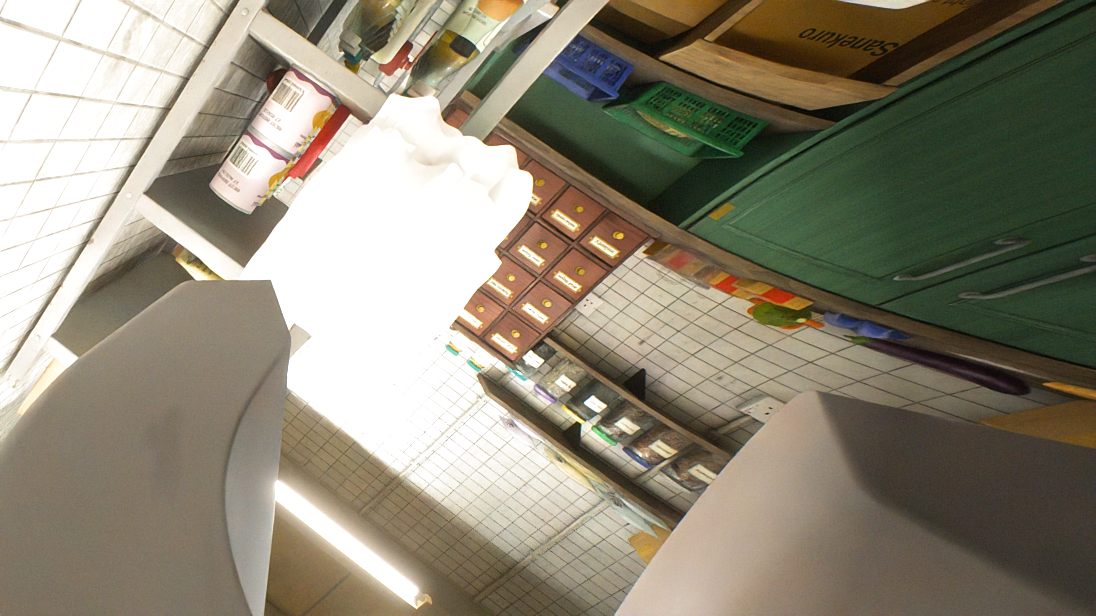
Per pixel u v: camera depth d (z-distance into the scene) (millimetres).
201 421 65
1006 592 56
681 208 2302
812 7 2087
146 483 57
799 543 66
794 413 79
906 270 2146
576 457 2627
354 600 3387
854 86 1893
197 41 834
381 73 2015
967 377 2352
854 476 64
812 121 2111
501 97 776
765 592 69
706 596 78
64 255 964
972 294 2138
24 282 878
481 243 780
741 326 2571
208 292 98
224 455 60
